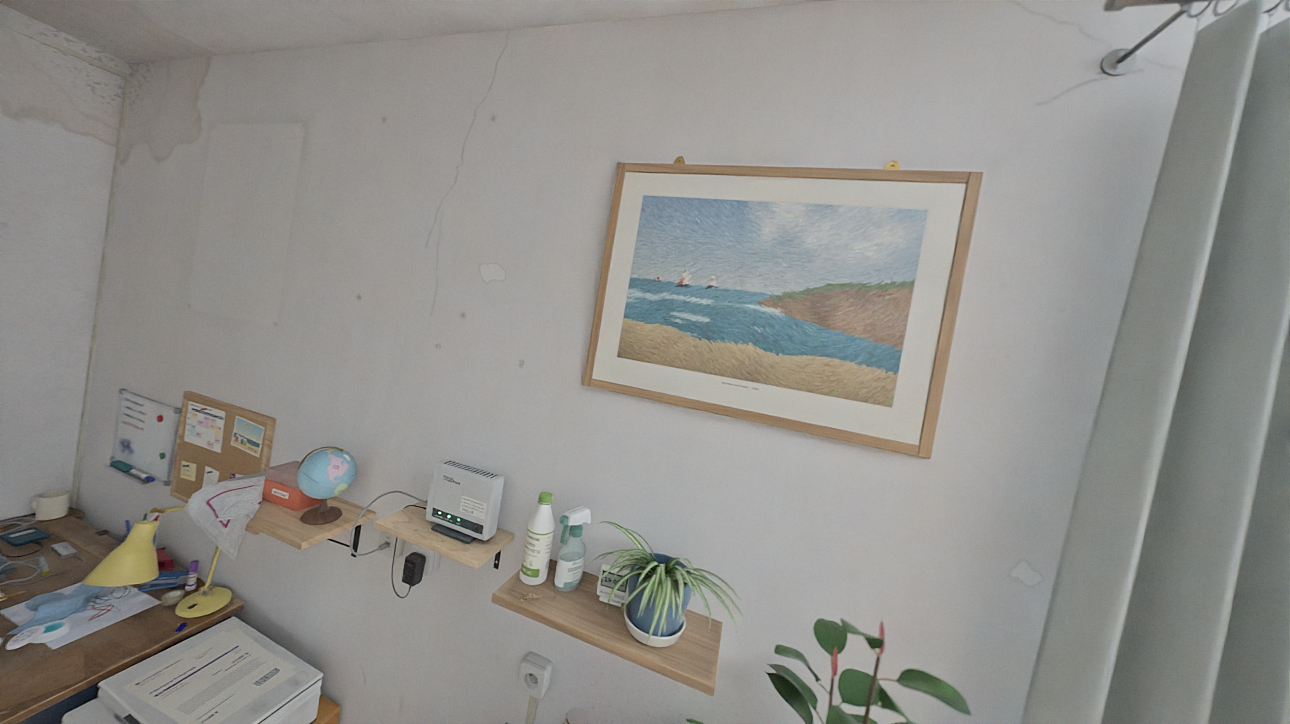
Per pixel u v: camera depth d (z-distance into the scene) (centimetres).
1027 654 73.5
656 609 70.5
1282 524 53.4
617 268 98.1
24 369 155.3
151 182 160.7
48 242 155.7
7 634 111.3
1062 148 73.8
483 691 108.2
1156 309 57.9
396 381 120.0
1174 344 55.6
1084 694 58.3
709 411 90.0
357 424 124.3
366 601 121.4
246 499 114.0
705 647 81.3
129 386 161.8
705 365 91.1
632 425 97.4
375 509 121.3
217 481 141.7
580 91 104.0
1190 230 55.9
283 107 138.2
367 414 123.2
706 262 91.6
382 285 122.7
